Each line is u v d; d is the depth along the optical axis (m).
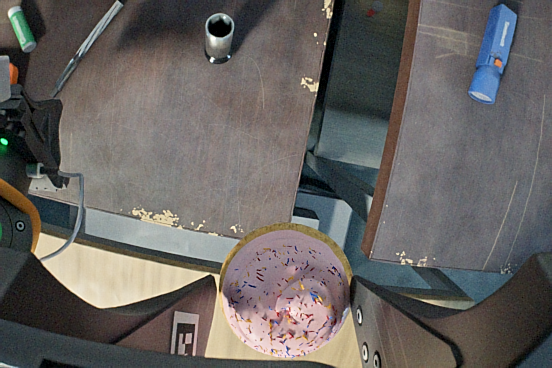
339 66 0.994
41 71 0.344
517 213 0.401
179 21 0.346
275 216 0.384
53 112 0.281
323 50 0.359
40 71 0.344
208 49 0.318
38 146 0.212
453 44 0.363
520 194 0.397
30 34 0.325
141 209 0.376
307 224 1.010
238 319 0.133
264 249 0.143
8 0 0.325
